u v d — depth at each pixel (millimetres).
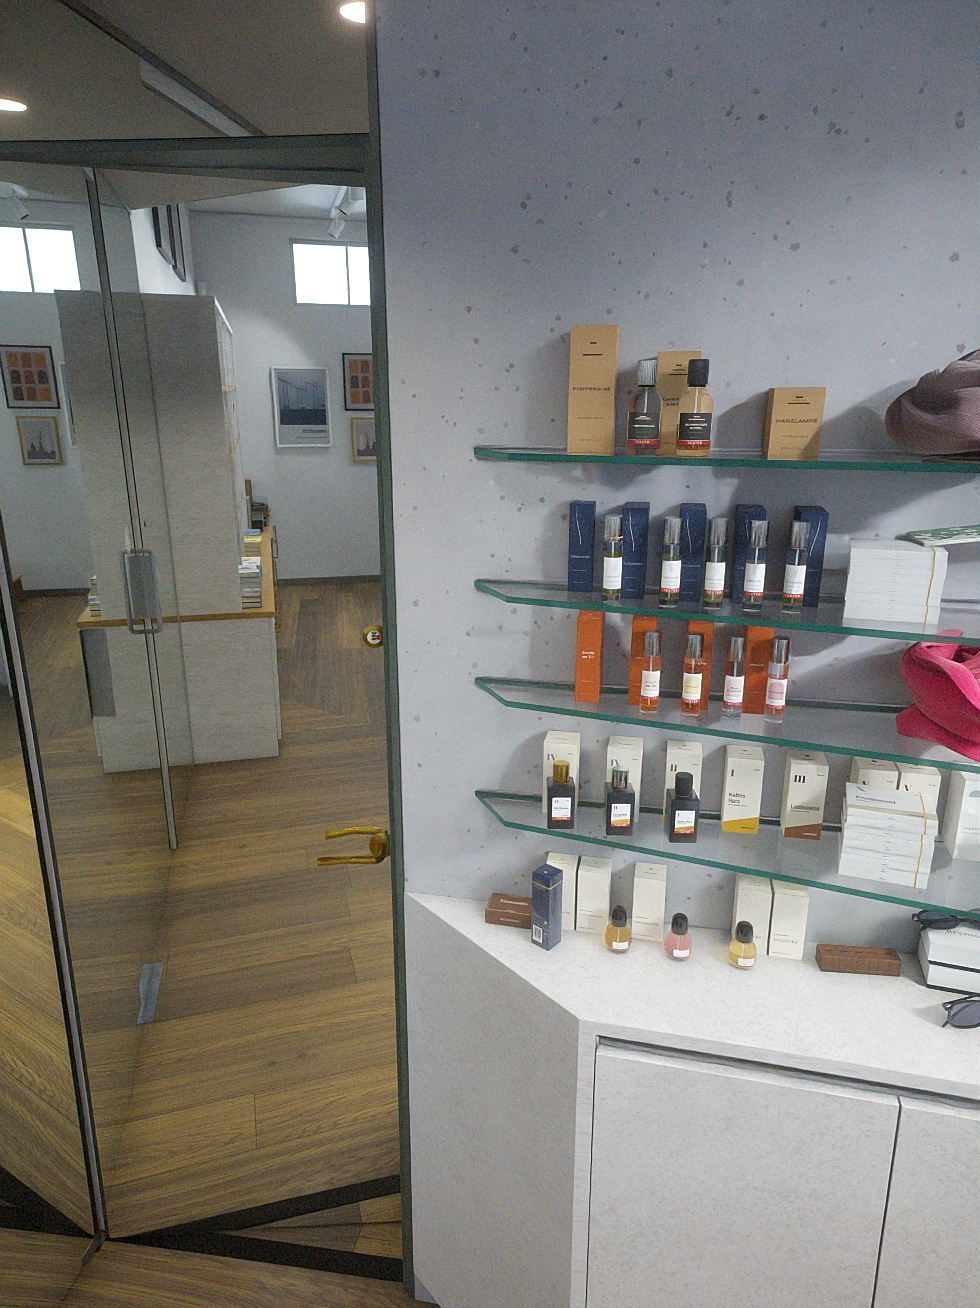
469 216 1220
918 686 1124
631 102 1143
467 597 1380
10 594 1567
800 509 1194
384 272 1268
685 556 1216
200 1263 1914
